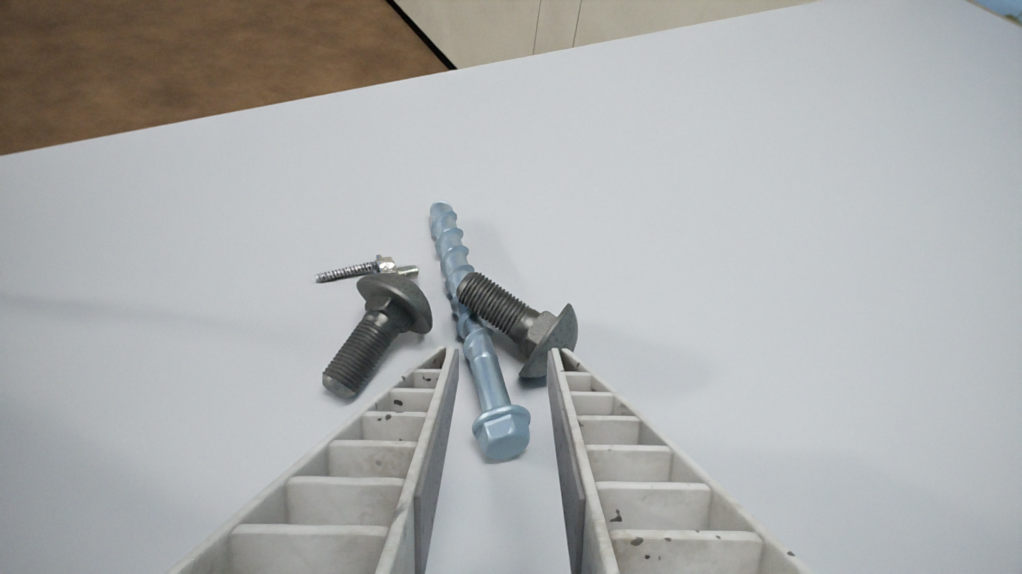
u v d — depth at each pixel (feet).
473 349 0.727
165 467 0.635
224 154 0.973
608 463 0.377
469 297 0.729
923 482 0.724
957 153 1.231
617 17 4.004
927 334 0.886
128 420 0.664
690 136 1.161
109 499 0.607
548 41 4.737
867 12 1.668
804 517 0.678
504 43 5.296
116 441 0.647
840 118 1.270
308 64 6.131
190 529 0.598
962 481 0.731
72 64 5.673
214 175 0.938
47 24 6.073
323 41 6.460
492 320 0.729
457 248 0.834
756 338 0.844
